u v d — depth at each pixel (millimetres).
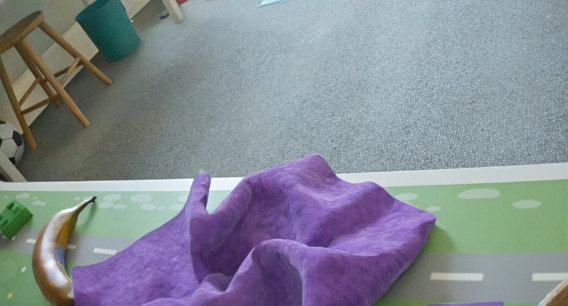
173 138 1580
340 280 309
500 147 1012
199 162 1418
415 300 328
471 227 353
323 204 393
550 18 1272
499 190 366
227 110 1574
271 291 356
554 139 963
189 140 1530
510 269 314
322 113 1359
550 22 1258
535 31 1256
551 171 358
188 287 414
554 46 1178
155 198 539
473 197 372
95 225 547
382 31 1566
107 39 2306
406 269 350
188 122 1618
